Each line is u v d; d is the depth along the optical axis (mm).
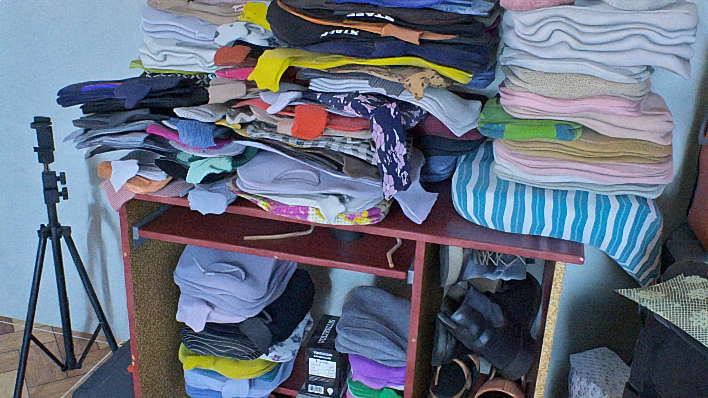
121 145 1181
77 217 2007
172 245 1432
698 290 819
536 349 1295
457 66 1022
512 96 1104
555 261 1082
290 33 1095
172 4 1320
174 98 1174
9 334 2126
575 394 1788
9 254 2123
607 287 1668
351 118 1116
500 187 1124
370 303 1510
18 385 1746
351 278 1842
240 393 1449
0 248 2124
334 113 1121
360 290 1546
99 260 2040
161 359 1453
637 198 1085
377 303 1513
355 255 1206
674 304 805
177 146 1179
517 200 1086
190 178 1141
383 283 1822
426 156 1313
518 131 1085
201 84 1362
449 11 1085
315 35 1084
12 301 2187
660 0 1022
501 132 1096
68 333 1821
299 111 1082
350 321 1451
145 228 1272
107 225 1989
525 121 1102
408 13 1062
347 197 1126
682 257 1188
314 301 1896
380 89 1076
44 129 1614
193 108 1160
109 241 2007
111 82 1188
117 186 1182
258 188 1132
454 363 1449
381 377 1408
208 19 1316
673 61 1031
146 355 1389
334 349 1461
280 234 1257
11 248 2113
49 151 1634
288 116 1146
